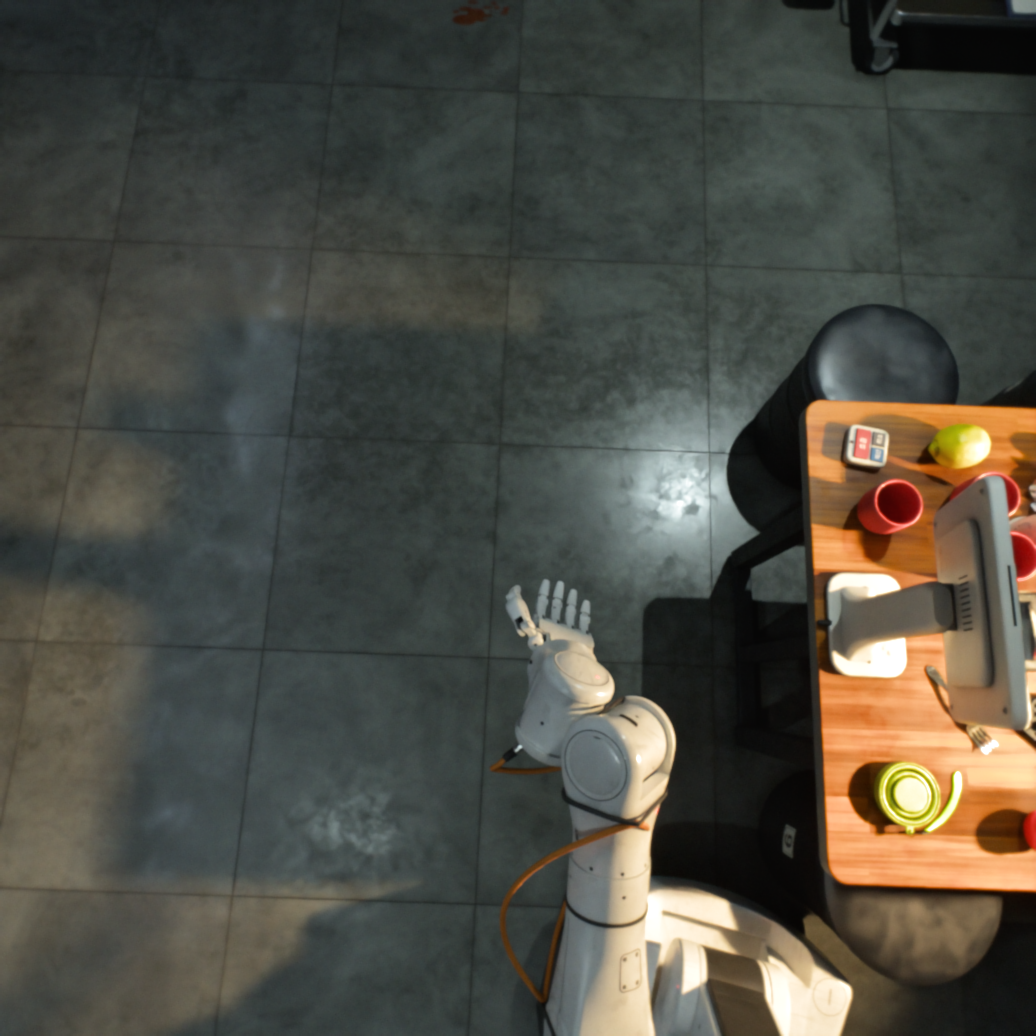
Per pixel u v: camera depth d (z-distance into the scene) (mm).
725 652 1848
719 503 1938
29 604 1852
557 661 685
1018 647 751
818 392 1542
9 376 1992
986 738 1112
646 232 2122
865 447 1194
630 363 2027
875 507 1106
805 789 1635
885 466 1210
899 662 1123
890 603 976
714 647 1851
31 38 2248
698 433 1982
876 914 1305
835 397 1532
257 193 2134
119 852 1722
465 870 1723
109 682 1811
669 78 2247
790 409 1704
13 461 1937
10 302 2043
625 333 2047
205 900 1701
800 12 2312
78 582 1866
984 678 788
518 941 1690
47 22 2263
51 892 1700
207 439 1959
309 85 2223
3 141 2162
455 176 2156
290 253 2090
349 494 1929
